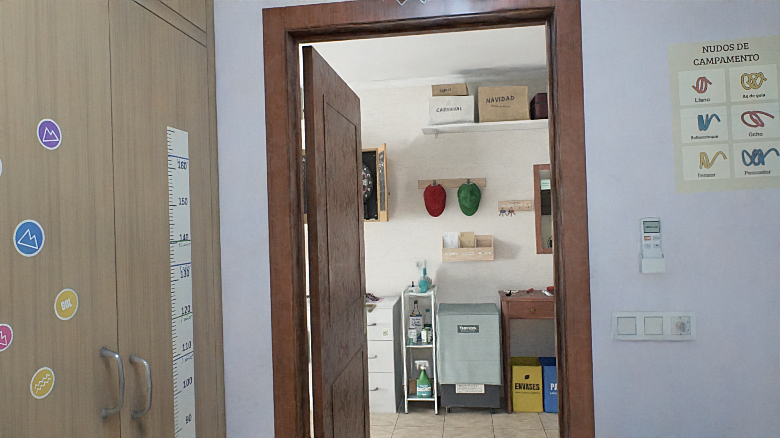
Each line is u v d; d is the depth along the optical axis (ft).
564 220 4.808
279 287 5.171
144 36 4.086
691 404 4.686
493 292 13.315
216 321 5.109
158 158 4.222
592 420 4.771
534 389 12.140
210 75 5.144
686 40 4.698
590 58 4.809
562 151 4.812
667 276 4.715
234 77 5.270
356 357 7.259
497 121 12.429
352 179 7.424
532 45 11.118
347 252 6.968
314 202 5.594
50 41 3.145
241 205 5.257
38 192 3.021
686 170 4.693
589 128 4.809
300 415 5.248
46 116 3.097
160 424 4.136
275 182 5.179
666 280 4.717
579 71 4.793
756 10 4.621
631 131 4.760
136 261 3.899
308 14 5.138
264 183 5.225
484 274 13.346
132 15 3.944
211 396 4.964
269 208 5.187
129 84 3.882
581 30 4.794
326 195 5.965
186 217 4.616
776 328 4.594
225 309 5.277
